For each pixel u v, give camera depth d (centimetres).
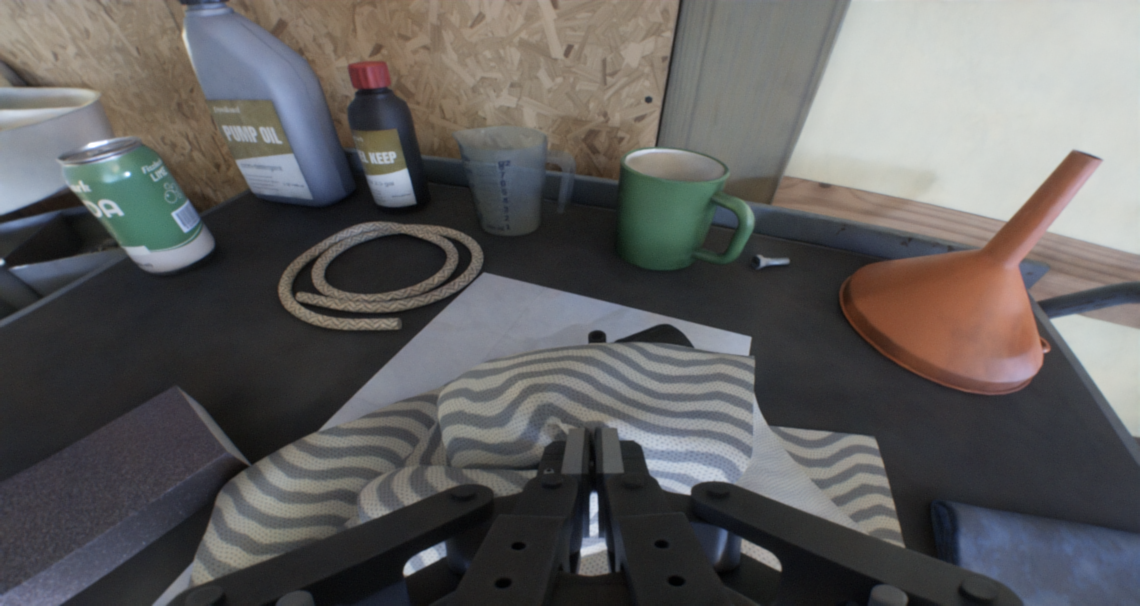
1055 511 19.3
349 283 31.5
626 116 41.0
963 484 20.8
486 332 28.2
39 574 12.5
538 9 35.0
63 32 47.1
